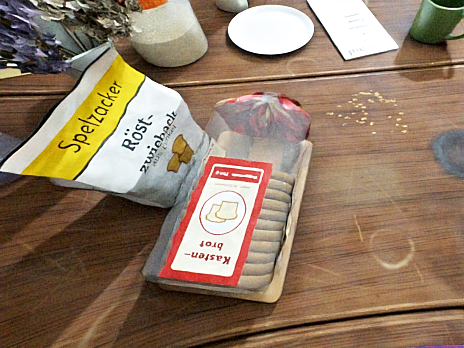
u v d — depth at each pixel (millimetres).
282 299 382
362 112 522
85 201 441
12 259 409
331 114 520
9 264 407
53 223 427
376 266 402
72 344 370
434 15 535
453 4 575
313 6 646
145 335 369
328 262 404
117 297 385
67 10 234
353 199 446
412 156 482
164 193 382
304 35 604
